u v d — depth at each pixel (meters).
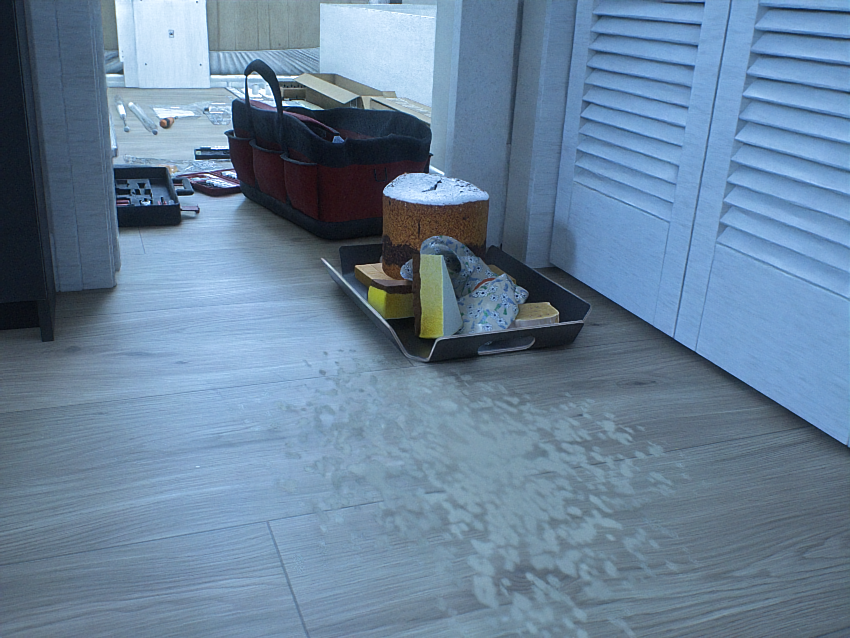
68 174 1.320
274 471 0.914
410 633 0.694
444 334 1.237
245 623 0.695
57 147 1.299
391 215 1.407
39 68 1.250
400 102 2.842
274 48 4.232
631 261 1.382
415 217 1.376
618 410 1.093
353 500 0.870
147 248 1.630
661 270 1.311
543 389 1.139
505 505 0.876
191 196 2.032
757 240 1.133
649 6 1.297
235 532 0.809
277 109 1.718
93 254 1.386
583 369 1.207
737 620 0.728
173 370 1.133
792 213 1.064
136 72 3.898
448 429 1.022
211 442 0.963
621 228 1.400
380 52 3.328
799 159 1.055
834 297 1.001
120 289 1.412
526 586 0.758
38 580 0.728
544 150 1.552
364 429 1.011
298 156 1.718
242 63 4.185
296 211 1.786
